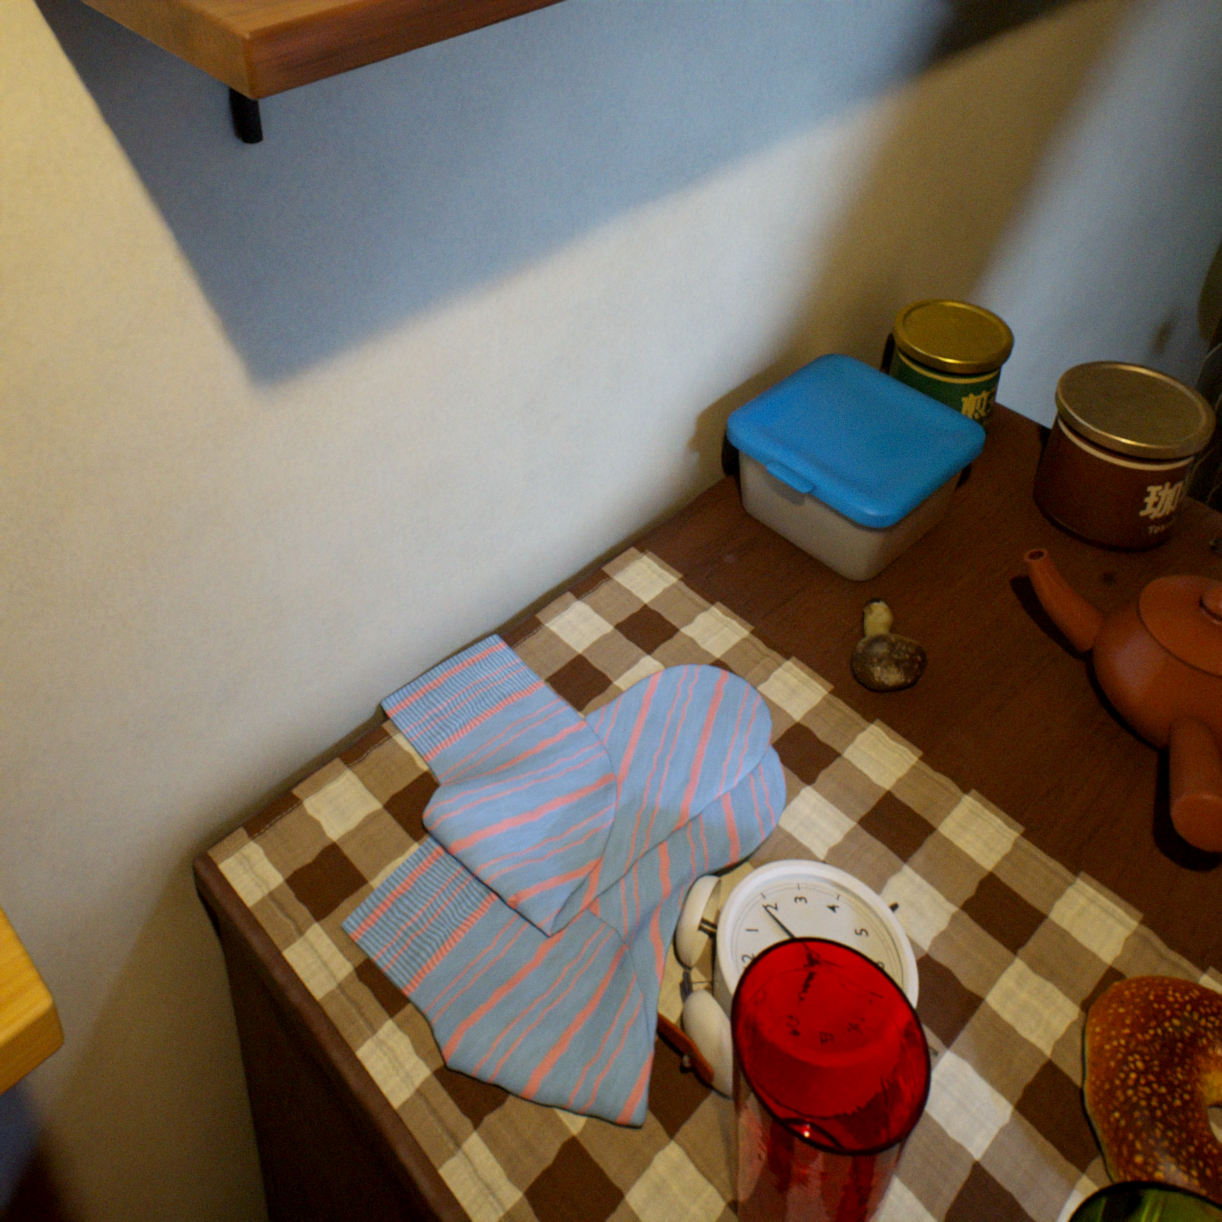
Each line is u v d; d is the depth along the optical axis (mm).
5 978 299
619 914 588
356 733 680
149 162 455
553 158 606
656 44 626
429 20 341
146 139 451
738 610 745
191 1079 698
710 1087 533
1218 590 652
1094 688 704
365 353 570
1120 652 667
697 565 775
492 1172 509
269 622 597
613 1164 510
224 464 538
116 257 461
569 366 683
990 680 706
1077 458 778
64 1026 611
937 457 755
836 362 834
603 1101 515
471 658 708
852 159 807
